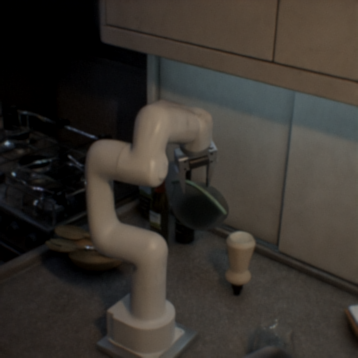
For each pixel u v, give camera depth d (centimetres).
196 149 146.9
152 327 138.9
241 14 140.3
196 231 194.8
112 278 171.3
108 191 133.4
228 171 186.6
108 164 125.6
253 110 173.3
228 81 175.6
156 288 136.8
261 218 184.2
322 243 170.2
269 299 164.5
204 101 183.7
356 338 151.4
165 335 141.1
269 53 138.9
